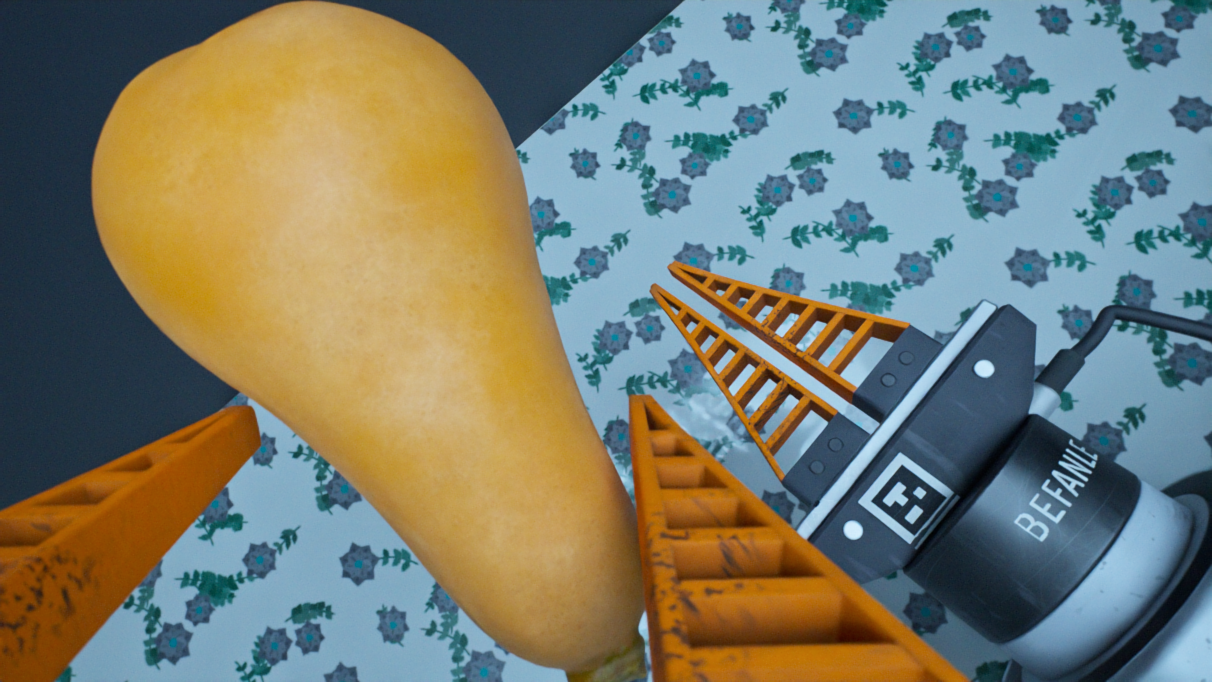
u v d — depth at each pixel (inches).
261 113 3.30
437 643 16.03
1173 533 6.46
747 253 16.98
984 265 16.27
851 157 17.15
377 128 3.48
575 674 4.00
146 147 3.36
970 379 7.94
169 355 14.60
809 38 17.90
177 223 3.33
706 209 17.32
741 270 16.91
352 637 16.27
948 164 16.84
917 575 7.62
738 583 2.56
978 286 16.20
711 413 16.33
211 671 16.49
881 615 2.35
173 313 3.61
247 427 4.54
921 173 16.87
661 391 16.56
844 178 17.07
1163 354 15.45
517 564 3.64
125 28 8.89
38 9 8.04
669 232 17.31
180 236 3.34
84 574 3.09
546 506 3.71
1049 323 15.85
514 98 16.35
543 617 3.67
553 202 17.82
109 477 3.60
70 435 14.32
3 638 2.67
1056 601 6.54
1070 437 7.33
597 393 16.73
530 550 3.65
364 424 3.58
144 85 3.53
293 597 16.61
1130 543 6.42
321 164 3.34
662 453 3.94
